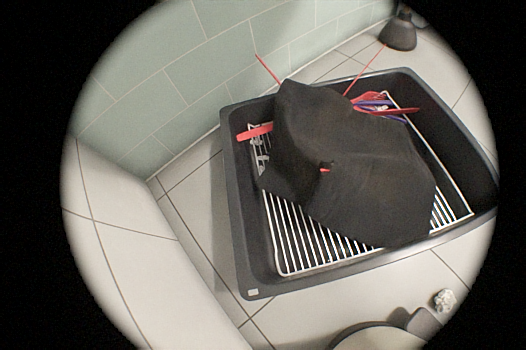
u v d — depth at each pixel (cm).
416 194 32.1
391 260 22.7
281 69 50.9
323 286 32.9
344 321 30.2
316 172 29.4
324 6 43.7
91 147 30.8
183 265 33.1
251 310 32.5
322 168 28.3
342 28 54.2
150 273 23.8
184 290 27.6
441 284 30.2
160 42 27.8
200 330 23.3
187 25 28.7
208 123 47.3
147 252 26.6
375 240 29.6
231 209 28.9
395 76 40.9
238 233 26.9
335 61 55.8
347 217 31.8
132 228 27.5
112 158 35.5
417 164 33.5
